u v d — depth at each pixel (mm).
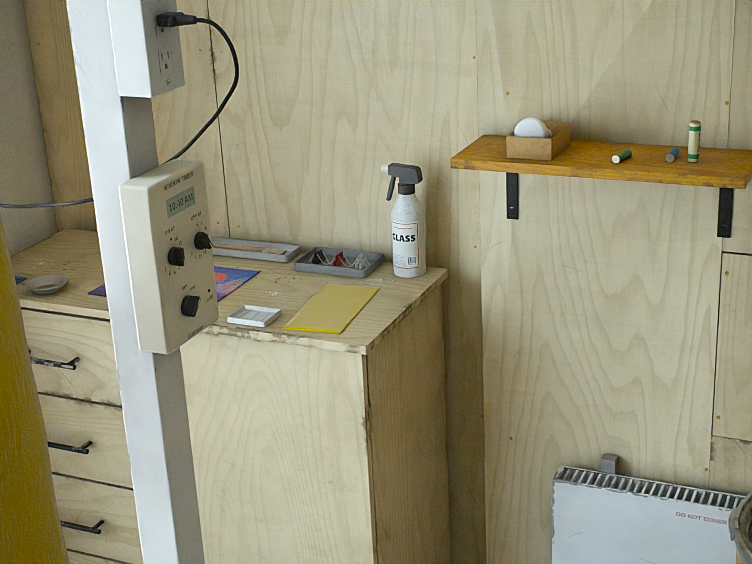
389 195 2530
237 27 2626
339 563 2463
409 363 2484
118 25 1353
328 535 2449
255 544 2539
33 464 1357
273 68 2625
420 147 2548
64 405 2626
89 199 1562
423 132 2533
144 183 1400
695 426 2403
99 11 1362
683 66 2169
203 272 1509
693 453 2425
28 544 1365
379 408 2363
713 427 2387
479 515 2814
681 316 2335
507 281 2461
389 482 2452
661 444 2447
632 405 2443
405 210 2503
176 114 2770
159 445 1556
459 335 2668
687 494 2411
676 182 2057
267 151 2705
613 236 2335
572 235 2368
